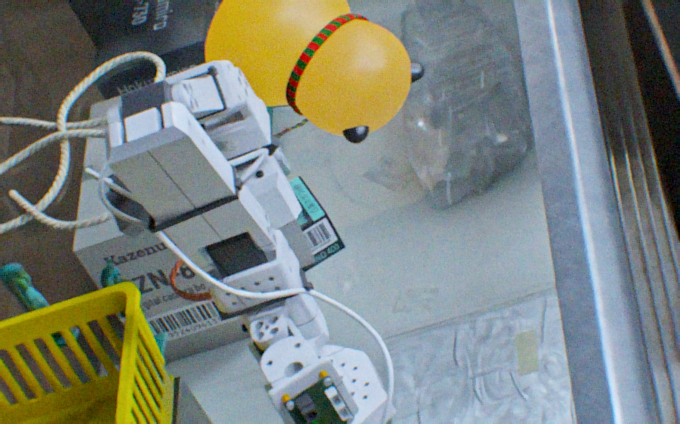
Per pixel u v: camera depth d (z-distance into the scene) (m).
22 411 1.396
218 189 1.185
